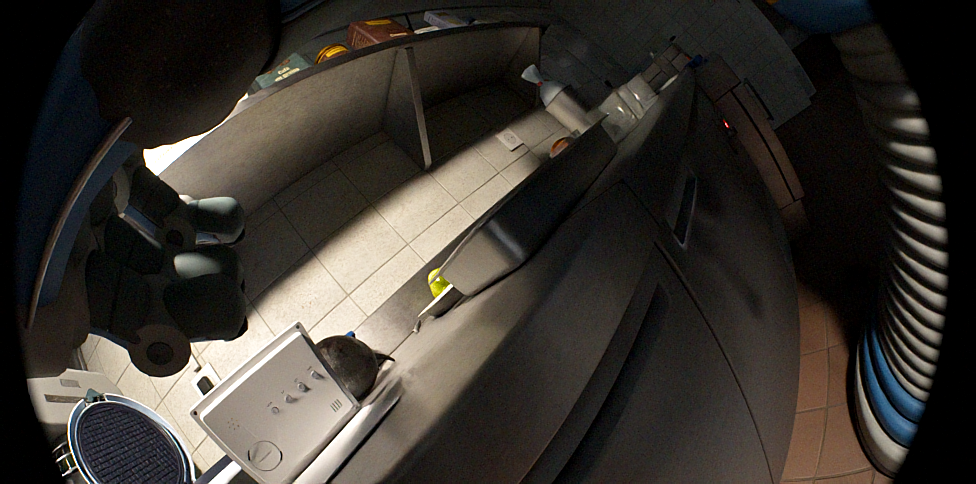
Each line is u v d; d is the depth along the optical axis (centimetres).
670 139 23.2
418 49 59.8
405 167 80.2
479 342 12.6
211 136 30.4
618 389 15.3
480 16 133.8
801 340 49.3
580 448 13.5
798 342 40.4
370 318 62.6
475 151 92.0
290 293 58.1
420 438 8.1
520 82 106.4
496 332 11.8
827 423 24.1
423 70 69.6
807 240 65.7
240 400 12.3
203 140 29.4
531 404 9.6
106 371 24.5
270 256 58.5
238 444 11.2
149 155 25.8
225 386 12.1
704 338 18.7
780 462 23.6
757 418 20.7
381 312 64.0
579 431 11.7
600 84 153.8
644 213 16.1
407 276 70.6
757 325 25.6
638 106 53.2
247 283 54.2
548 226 21.3
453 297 38.0
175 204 7.6
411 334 64.2
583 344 11.3
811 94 86.1
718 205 29.2
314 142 60.4
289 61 44.8
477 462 8.2
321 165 70.6
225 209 9.6
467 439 8.4
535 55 93.3
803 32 99.6
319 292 61.0
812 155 77.6
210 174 38.2
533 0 185.0
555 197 22.3
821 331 42.5
